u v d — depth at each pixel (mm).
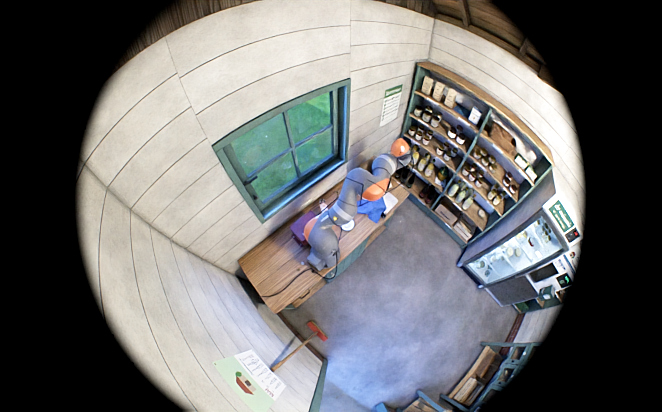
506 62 725
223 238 1180
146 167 501
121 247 338
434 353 1545
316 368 1215
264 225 1451
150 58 255
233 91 633
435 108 1795
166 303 439
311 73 837
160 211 669
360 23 726
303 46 680
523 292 1191
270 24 492
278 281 1379
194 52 380
